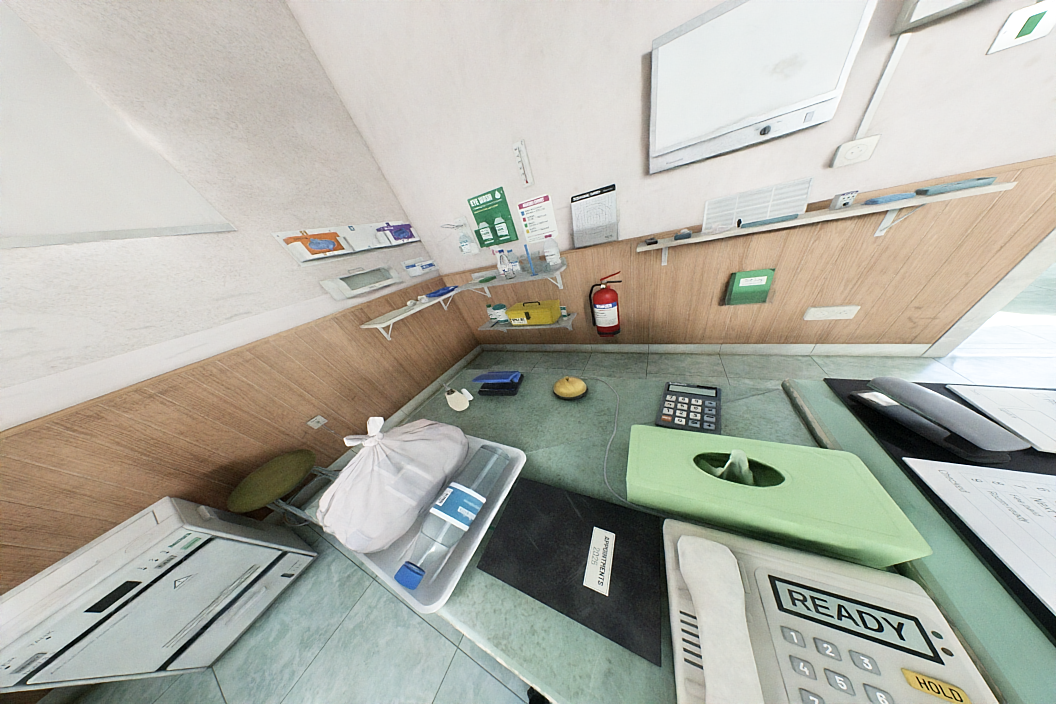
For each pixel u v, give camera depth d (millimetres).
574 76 959
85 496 766
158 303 866
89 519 773
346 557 970
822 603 206
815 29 697
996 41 643
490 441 496
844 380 434
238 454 1047
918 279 1010
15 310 674
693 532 268
